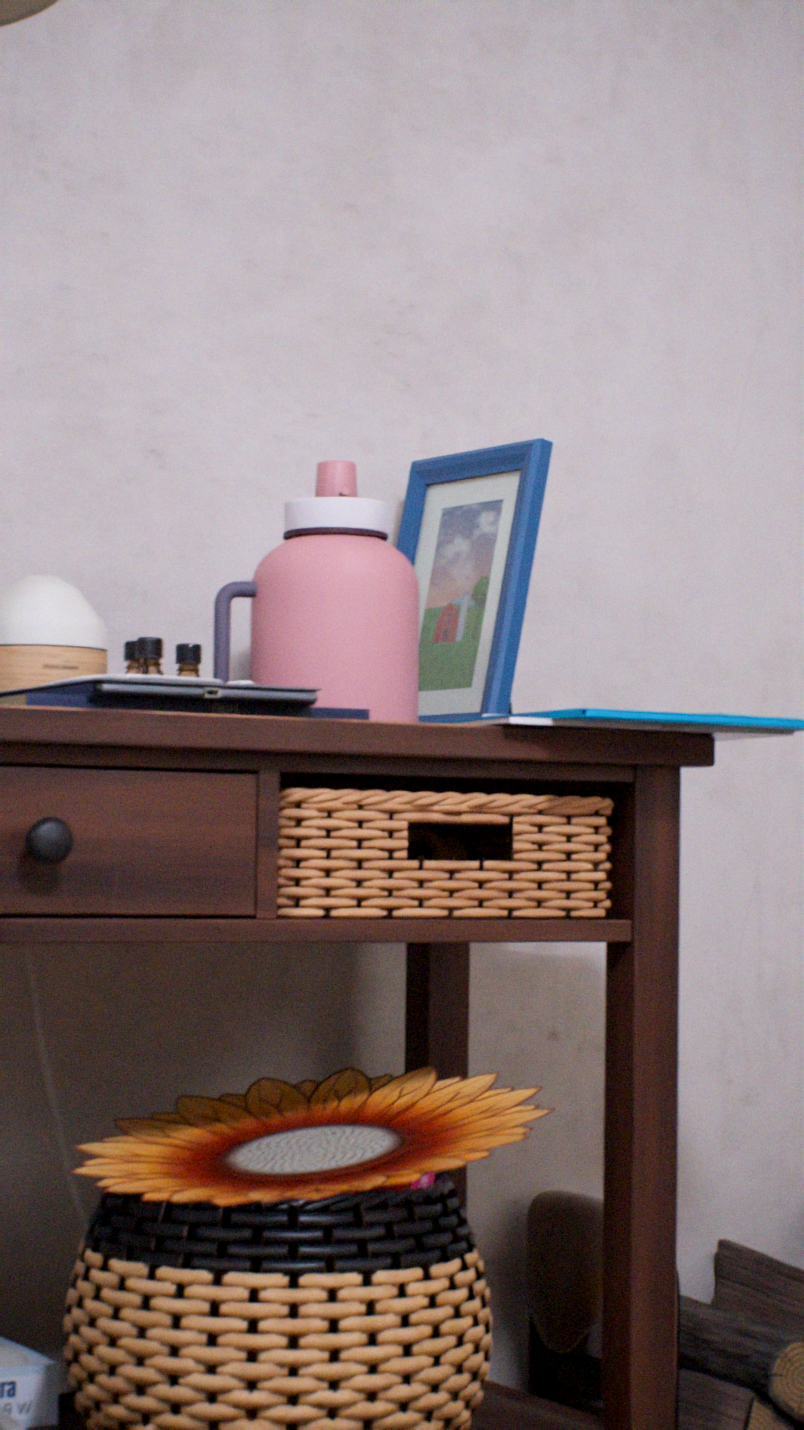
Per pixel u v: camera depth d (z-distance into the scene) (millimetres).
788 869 2822
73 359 2452
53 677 2224
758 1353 2421
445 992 2474
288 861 2049
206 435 2514
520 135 2697
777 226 2850
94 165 2469
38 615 2229
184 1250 1999
